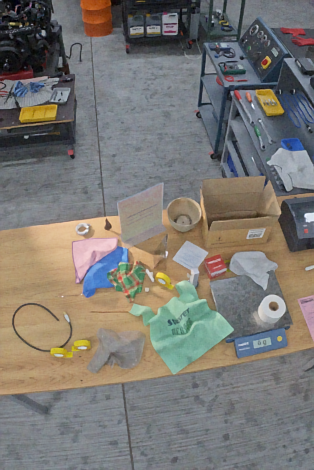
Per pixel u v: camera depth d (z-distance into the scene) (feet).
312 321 5.148
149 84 13.008
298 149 7.281
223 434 6.896
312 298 5.347
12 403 7.209
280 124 7.715
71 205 10.017
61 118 9.786
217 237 5.598
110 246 5.786
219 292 5.228
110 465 6.584
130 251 5.813
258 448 6.717
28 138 10.604
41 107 9.927
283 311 4.833
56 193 10.250
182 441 6.839
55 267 5.659
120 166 10.786
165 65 13.710
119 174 10.616
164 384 7.476
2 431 6.882
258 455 6.641
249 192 5.822
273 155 6.923
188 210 6.094
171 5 13.054
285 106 8.068
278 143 7.385
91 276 5.430
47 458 6.627
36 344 4.994
